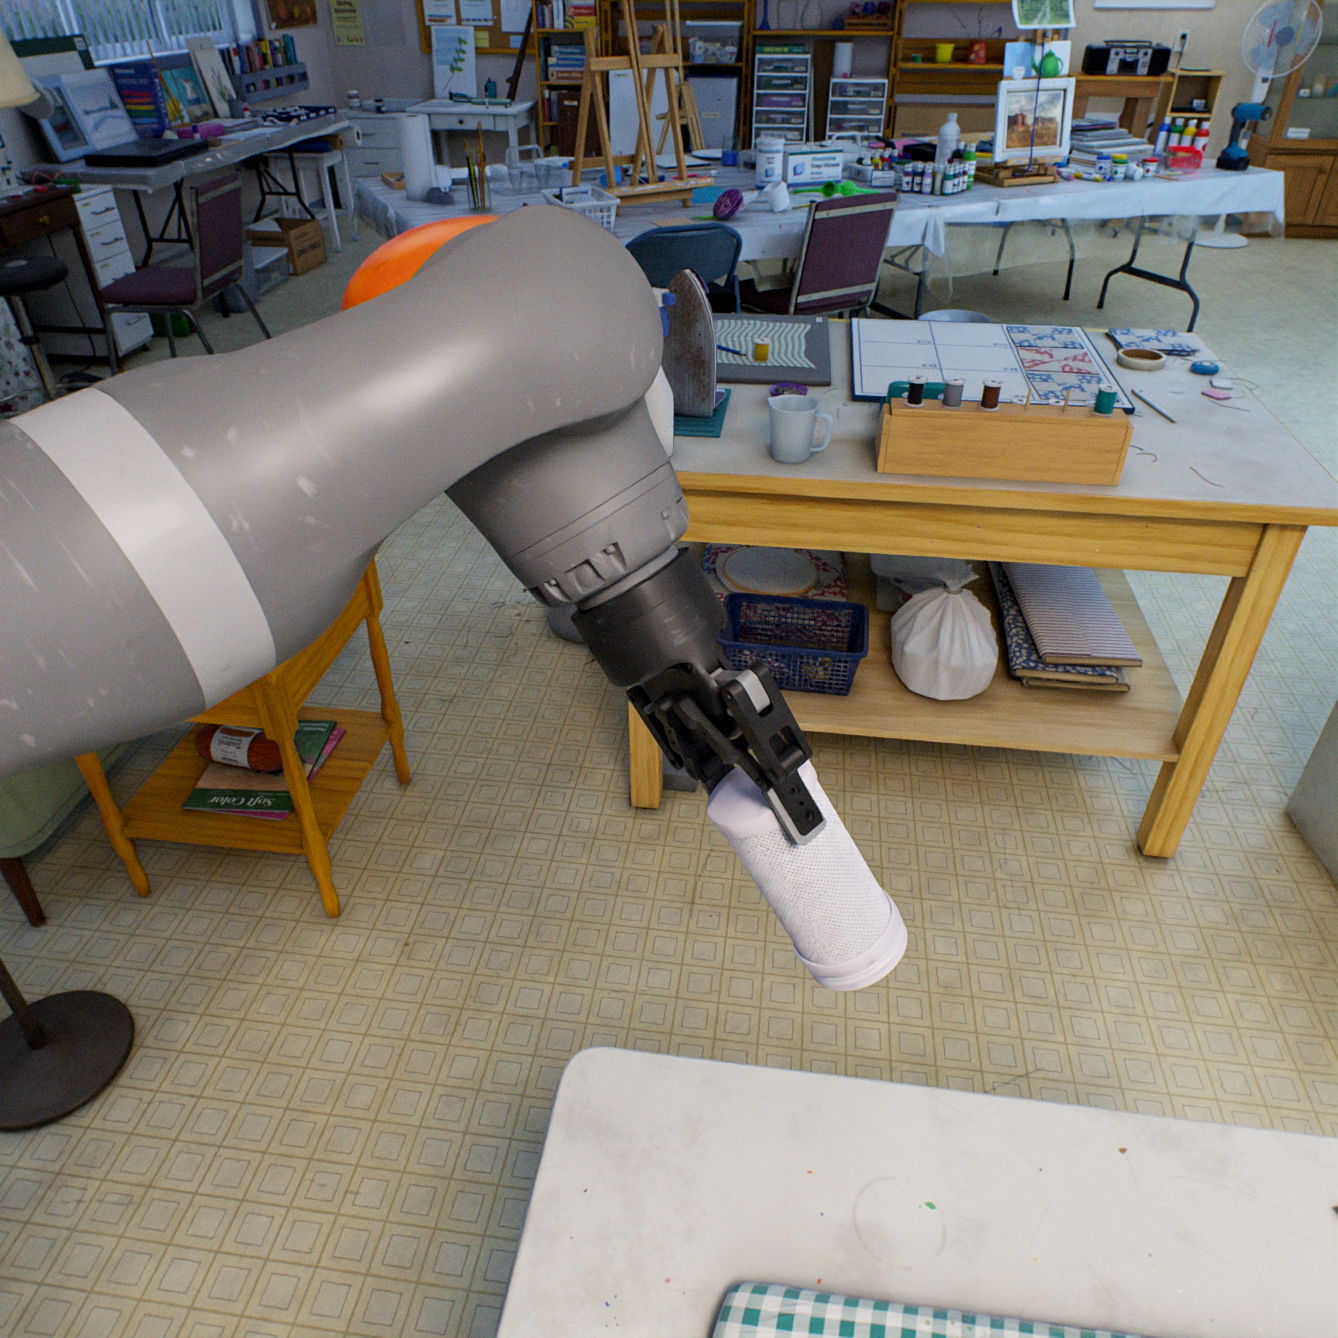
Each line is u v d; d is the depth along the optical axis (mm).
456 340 410
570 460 482
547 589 517
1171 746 1902
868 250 3626
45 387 3523
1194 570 1672
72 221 4027
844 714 1985
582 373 440
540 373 427
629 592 514
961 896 1956
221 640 395
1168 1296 692
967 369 2015
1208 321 5037
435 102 6928
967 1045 1689
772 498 1704
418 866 2025
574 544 496
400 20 6926
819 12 6565
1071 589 2216
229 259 3971
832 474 1636
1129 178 4204
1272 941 1866
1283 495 1569
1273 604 1676
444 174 3990
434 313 410
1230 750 2314
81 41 4714
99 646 359
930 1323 645
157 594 371
